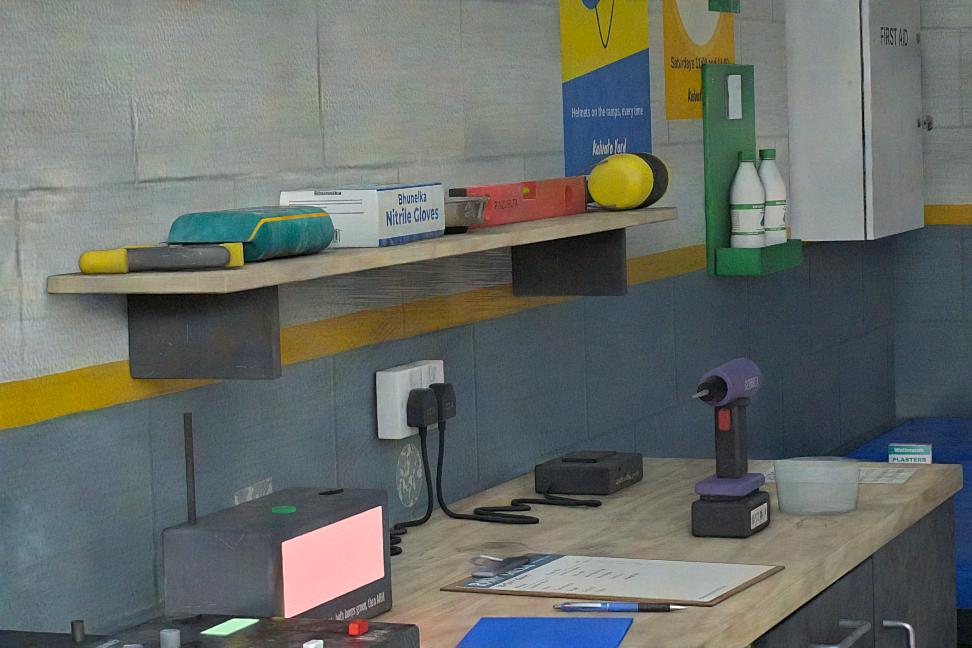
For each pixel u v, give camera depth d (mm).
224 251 2451
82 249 2544
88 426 2555
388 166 3235
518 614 2623
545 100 3758
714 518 3044
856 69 4946
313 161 3033
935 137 5783
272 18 2933
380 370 3212
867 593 3113
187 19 2746
